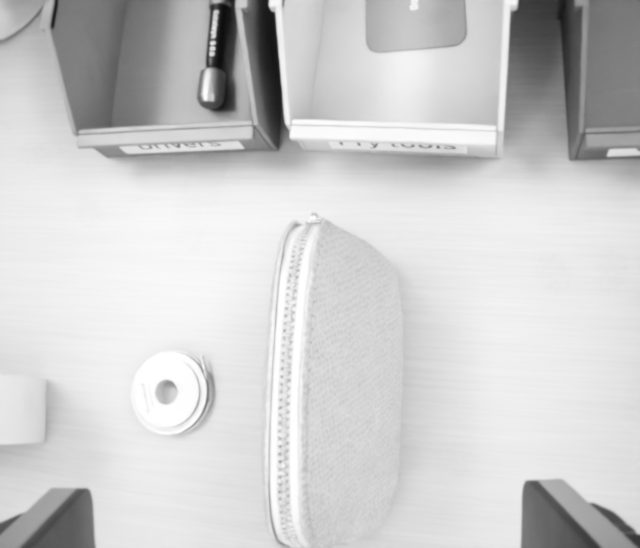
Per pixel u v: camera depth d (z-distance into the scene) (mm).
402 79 381
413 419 348
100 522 372
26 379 376
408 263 364
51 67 438
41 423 386
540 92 367
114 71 418
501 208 360
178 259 393
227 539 356
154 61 417
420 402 349
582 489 325
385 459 316
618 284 340
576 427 331
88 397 388
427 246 364
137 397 372
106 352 391
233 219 390
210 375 375
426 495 340
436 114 373
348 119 383
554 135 361
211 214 394
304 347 257
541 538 123
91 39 392
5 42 451
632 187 348
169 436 373
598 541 102
